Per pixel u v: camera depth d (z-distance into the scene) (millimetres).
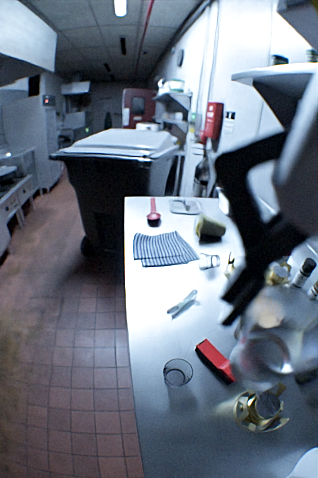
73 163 1338
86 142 1389
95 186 1417
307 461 164
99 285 1703
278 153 64
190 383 368
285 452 212
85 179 1401
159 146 1314
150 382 365
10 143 2399
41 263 1831
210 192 1431
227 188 81
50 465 531
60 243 2109
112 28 1726
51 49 1309
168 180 3297
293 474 154
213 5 842
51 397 901
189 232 829
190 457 234
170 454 240
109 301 1581
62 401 900
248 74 491
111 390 1022
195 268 661
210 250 744
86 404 919
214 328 485
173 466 218
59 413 831
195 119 1663
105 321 1428
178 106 2392
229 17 747
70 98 5524
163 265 659
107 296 1619
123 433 807
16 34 632
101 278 1770
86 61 3410
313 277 625
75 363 1128
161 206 996
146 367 393
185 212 948
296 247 70
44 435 684
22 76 1495
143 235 750
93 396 970
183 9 1175
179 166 2365
